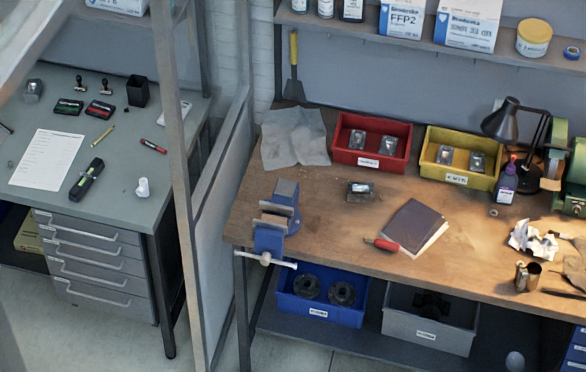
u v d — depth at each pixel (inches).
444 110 126.63
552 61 109.34
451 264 112.36
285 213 111.70
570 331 111.13
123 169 127.52
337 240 115.28
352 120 128.62
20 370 75.82
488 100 125.23
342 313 137.80
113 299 134.60
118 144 131.21
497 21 107.20
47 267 148.48
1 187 125.14
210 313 135.17
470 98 123.86
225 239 116.75
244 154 140.36
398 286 145.05
